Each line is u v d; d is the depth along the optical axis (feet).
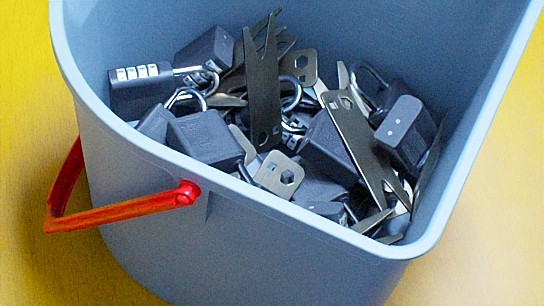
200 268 3.316
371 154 3.603
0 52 4.074
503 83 3.027
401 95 3.760
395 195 3.561
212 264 3.262
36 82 4.016
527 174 3.910
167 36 3.848
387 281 2.938
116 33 3.644
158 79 3.651
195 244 3.215
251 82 3.586
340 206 3.442
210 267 3.282
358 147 3.594
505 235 3.789
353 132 3.620
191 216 3.099
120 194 3.247
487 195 3.862
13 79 4.018
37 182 3.816
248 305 3.359
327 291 3.073
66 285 3.634
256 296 3.290
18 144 3.887
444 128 3.853
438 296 3.668
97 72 3.631
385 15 3.633
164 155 2.873
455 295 3.672
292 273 3.085
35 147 3.884
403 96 3.592
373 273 2.896
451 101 3.765
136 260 3.510
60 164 3.854
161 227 3.231
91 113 2.948
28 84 4.011
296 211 2.809
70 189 3.715
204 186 2.880
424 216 3.129
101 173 3.278
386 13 3.625
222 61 3.733
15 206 3.768
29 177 3.824
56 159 3.863
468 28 3.519
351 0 3.652
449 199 2.843
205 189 2.891
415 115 3.550
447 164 3.256
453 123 3.792
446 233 3.783
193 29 3.875
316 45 3.866
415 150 3.630
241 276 3.237
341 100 3.789
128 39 3.721
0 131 3.910
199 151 3.447
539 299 3.677
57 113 3.955
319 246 2.910
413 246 2.774
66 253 3.690
